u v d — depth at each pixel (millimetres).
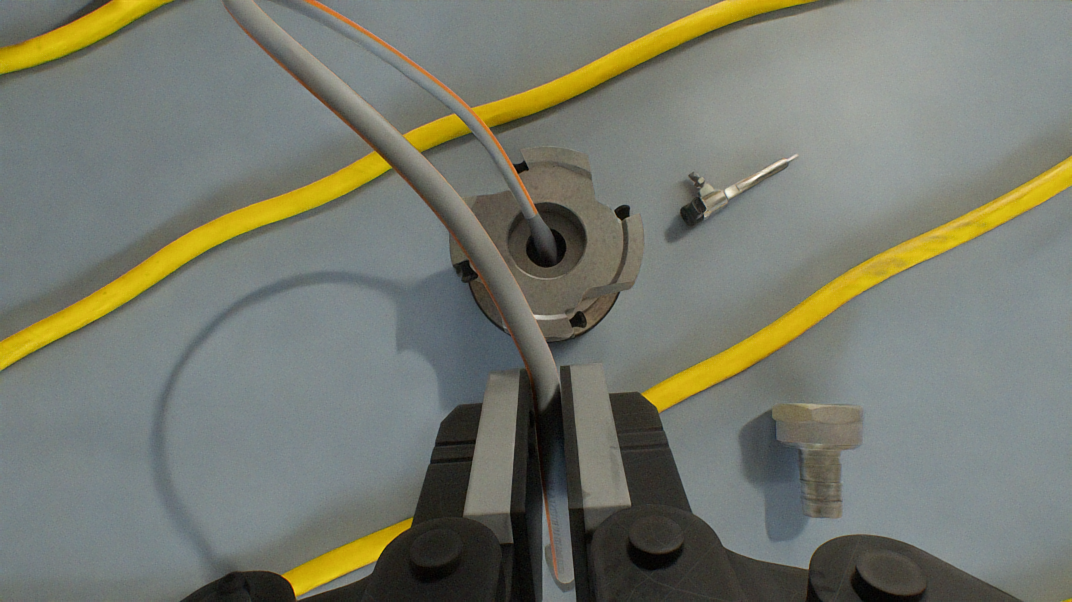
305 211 242
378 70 250
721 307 233
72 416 232
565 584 141
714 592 52
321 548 223
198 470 228
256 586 58
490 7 253
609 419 81
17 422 232
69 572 224
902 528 220
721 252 236
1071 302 231
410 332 234
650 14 251
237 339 235
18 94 252
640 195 240
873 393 227
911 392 227
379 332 234
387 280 237
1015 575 217
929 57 246
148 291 238
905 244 228
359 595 62
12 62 246
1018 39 247
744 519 222
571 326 190
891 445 225
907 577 50
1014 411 226
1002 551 219
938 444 224
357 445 228
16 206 245
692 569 55
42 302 239
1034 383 227
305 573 214
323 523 225
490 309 225
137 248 241
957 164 240
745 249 236
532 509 77
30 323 238
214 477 228
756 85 246
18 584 223
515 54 250
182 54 253
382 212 241
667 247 237
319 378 232
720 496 223
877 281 227
